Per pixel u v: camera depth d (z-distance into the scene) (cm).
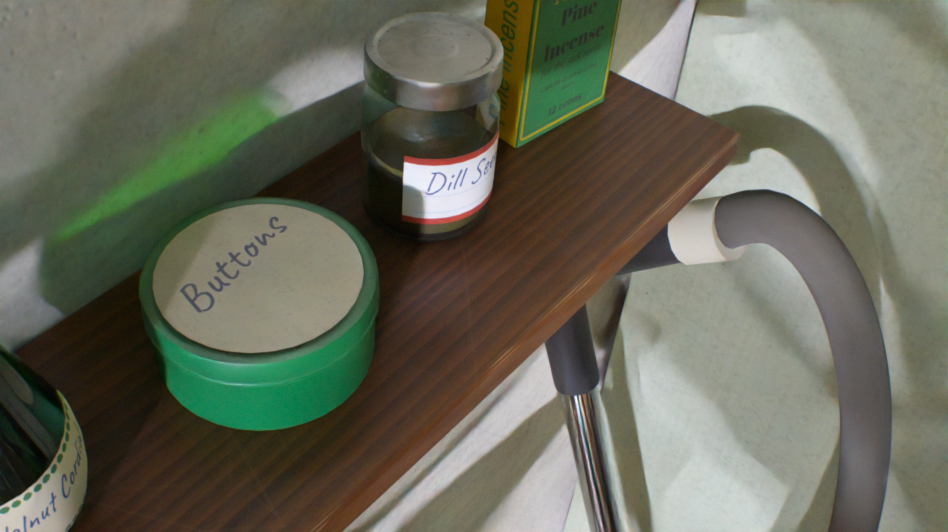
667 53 79.7
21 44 31.3
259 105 43.1
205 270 36.1
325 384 35.4
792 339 84.2
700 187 50.5
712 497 101.9
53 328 38.5
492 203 46.3
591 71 50.7
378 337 39.7
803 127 72.9
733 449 96.1
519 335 40.4
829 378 83.6
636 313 95.2
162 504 33.1
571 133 50.9
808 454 89.8
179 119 39.5
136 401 36.3
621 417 104.8
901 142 68.1
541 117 49.6
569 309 42.9
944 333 73.6
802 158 74.4
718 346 90.4
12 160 33.4
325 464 35.0
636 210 46.8
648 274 91.5
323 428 36.2
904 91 65.9
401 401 37.4
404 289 41.8
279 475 34.5
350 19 45.3
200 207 43.2
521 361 41.2
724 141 51.6
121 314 39.4
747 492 98.0
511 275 42.9
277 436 35.7
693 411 97.1
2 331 36.7
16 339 37.5
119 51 35.1
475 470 91.4
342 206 45.4
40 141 34.1
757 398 90.5
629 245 45.4
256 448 35.2
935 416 78.0
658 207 47.1
